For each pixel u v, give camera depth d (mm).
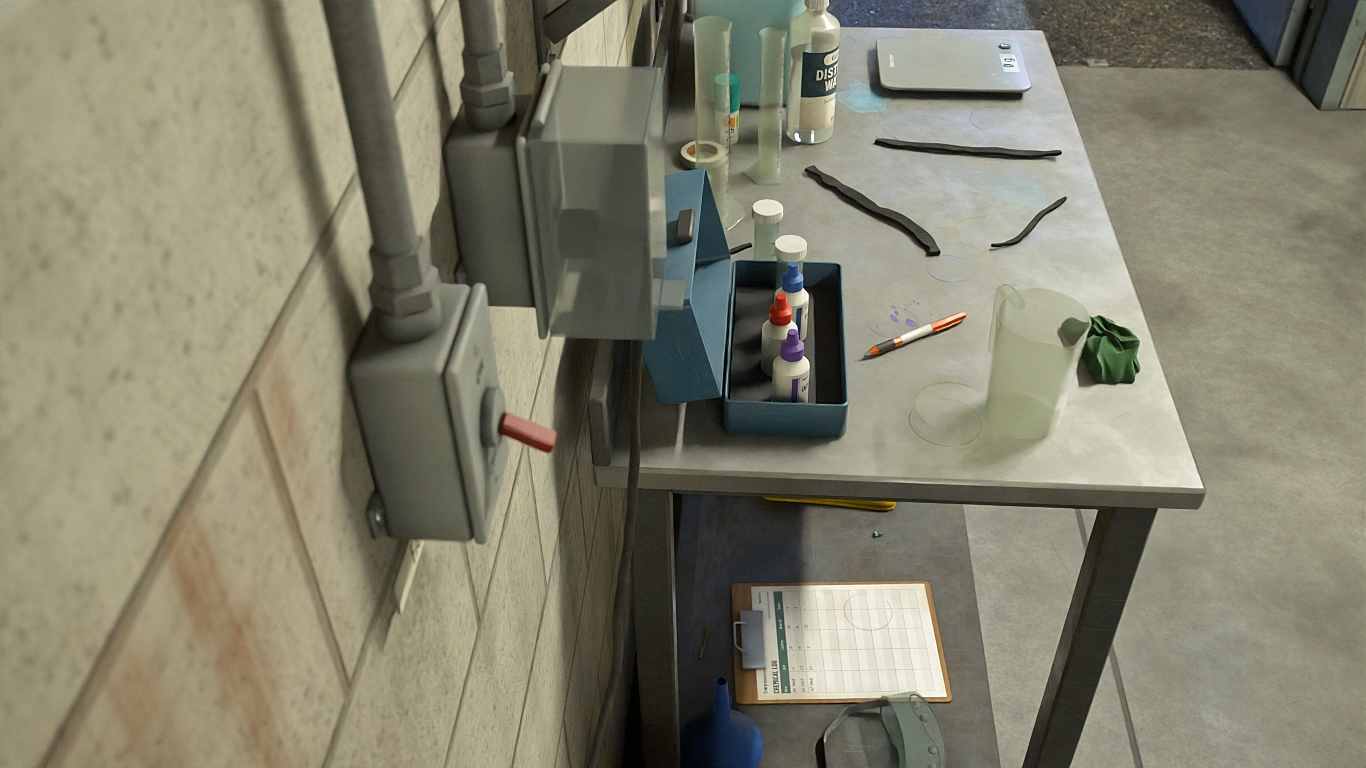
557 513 1229
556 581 1237
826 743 1755
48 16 337
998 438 1243
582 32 1285
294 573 531
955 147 1675
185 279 422
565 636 1309
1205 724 2005
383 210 554
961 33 1964
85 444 362
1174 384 2653
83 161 356
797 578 1989
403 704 705
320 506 560
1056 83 1830
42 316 339
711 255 1406
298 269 524
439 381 584
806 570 2001
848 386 1307
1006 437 1244
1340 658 2102
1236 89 3681
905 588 1966
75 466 357
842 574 1994
